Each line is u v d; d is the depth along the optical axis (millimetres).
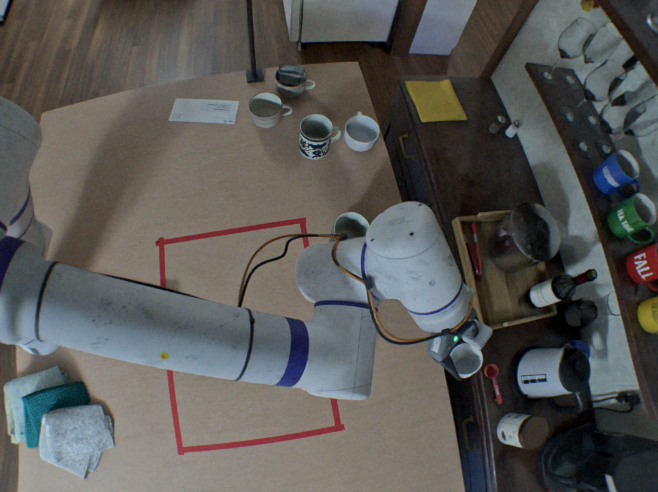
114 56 2393
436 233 473
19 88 2265
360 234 1120
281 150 1217
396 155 1554
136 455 877
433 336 547
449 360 611
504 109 1361
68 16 2557
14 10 2564
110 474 849
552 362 858
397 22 2252
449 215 1177
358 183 1197
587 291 1042
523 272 1123
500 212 1122
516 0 3063
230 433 926
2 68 2328
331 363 499
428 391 998
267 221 1131
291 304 1055
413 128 1331
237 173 1178
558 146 1107
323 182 1188
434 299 509
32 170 1134
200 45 2454
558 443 914
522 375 962
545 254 955
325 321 540
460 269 1119
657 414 613
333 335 522
